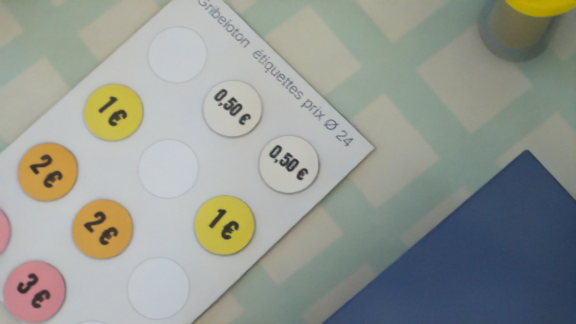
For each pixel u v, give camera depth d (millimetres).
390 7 540
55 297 506
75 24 538
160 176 519
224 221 514
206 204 515
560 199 427
